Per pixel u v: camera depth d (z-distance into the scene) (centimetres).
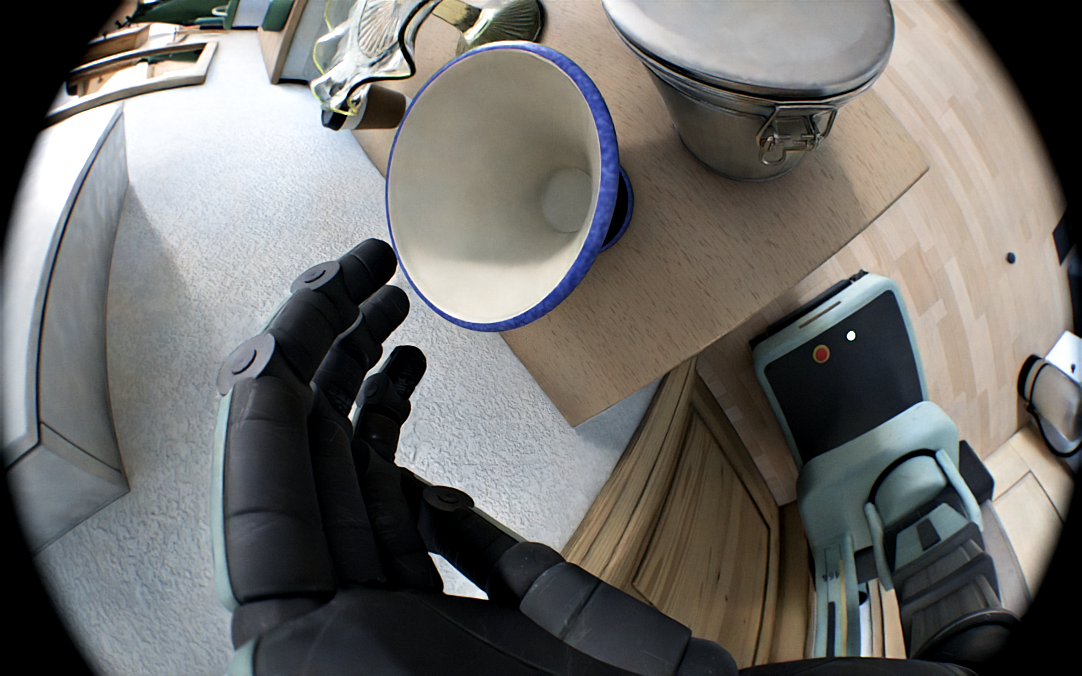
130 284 8.9
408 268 17.1
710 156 13.6
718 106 6.9
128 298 8.6
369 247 6.7
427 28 21.9
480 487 22.5
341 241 25.9
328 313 5.5
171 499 7.8
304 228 23.6
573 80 8.2
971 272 27.1
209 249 15.6
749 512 74.6
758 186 15.0
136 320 9.1
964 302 31.9
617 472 30.9
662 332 22.9
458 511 7.8
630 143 18.6
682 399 49.7
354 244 26.8
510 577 5.8
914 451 22.2
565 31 16.4
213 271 15.4
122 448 6.0
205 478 10.2
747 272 17.7
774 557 71.6
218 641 5.3
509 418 27.9
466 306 16.6
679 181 18.0
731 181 16.0
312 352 5.0
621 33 6.1
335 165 30.7
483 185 18.8
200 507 9.1
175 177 13.4
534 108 13.0
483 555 6.5
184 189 14.3
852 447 33.6
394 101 24.6
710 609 43.0
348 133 36.1
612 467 32.6
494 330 14.7
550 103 11.8
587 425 33.9
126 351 8.0
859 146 9.4
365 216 29.7
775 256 16.1
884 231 48.1
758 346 72.3
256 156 22.4
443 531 7.2
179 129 13.9
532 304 13.7
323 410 5.9
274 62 26.2
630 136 18.4
